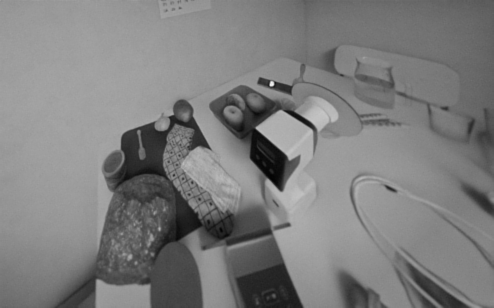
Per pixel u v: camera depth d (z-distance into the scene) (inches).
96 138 22.92
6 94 18.40
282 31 43.30
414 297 9.68
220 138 20.89
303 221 13.11
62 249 21.44
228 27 34.08
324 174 16.06
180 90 29.11
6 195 18.68
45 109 20.11
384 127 19.45
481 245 11.00
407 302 9.56
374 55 35.09
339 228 12.57
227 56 34.22
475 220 12.32
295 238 12.30
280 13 42.61
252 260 9.73
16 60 18.70
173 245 10.30
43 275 20.56
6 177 18.63
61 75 20.76
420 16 30.82
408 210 13.15
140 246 11.22
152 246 11.29
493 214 12.52
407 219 12.69
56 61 20.47
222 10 33.15
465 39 27.27
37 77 19.64
